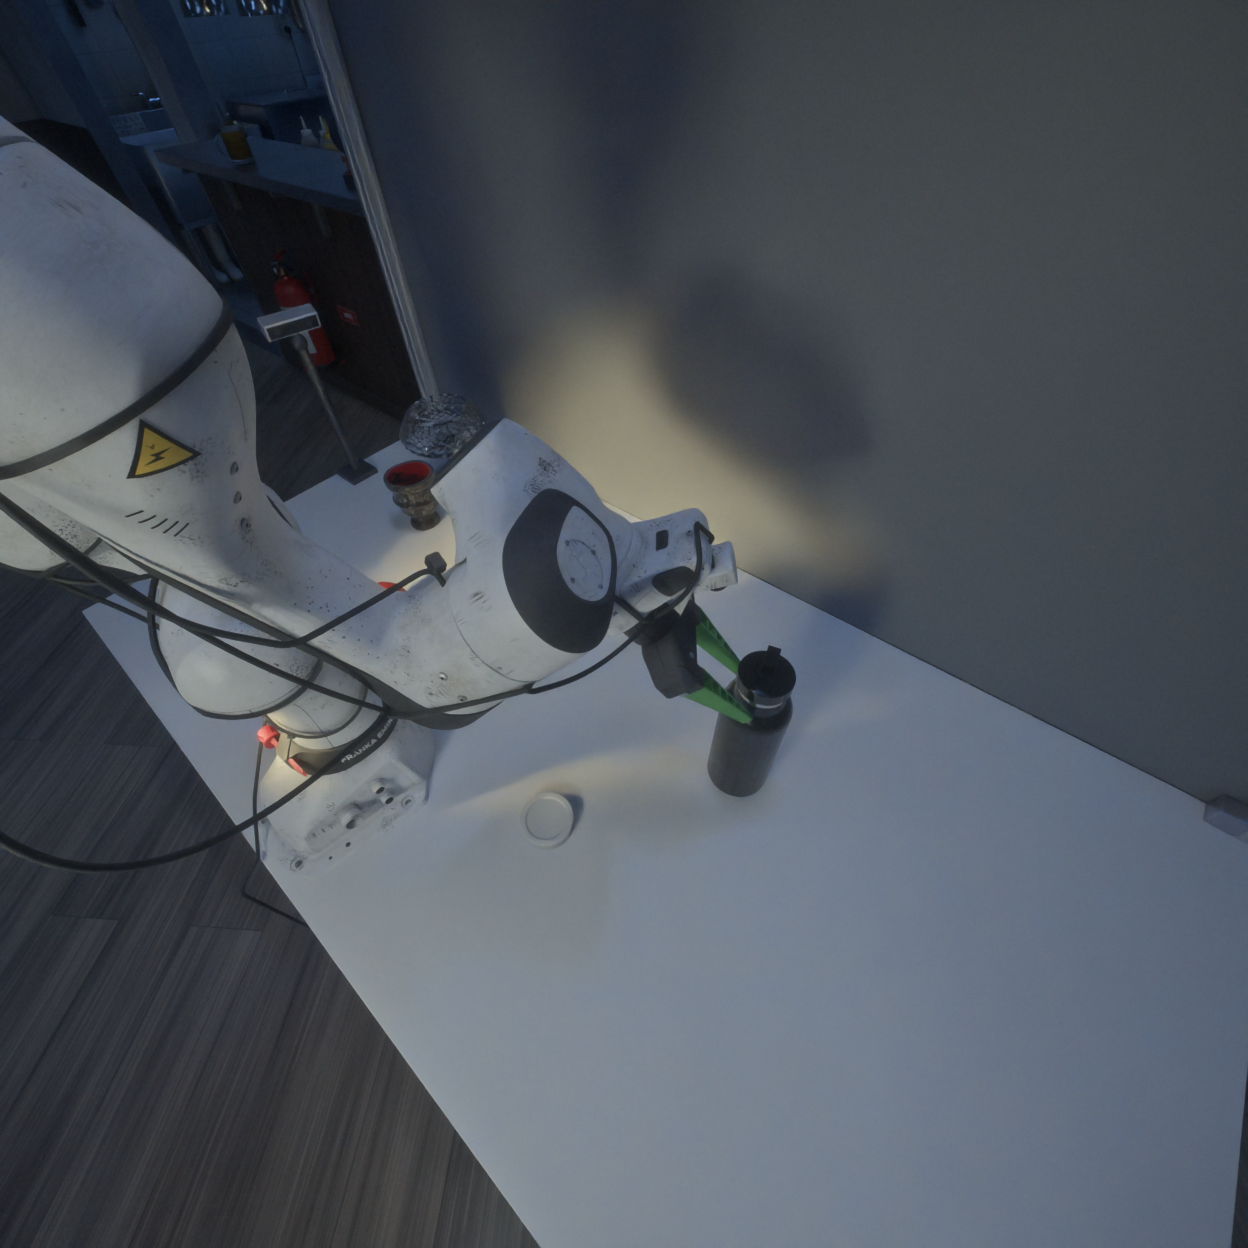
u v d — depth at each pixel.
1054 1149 0.466
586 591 0.320
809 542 0.799
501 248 0.845
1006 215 0.459
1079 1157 0.463
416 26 0.711
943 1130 0.476
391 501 1.086
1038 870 0.607
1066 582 0.602
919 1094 0.492
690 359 0.744
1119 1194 0.448
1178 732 0.621
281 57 4.113
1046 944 0.562
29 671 1.800
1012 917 0.579
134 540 0.240
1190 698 0.591
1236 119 0.361
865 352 0.595
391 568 0.961
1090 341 0.472
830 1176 0.461
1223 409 0.445
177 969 1.232
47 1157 1.039
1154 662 0.593
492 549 0.312
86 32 3.390
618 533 0.407
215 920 1.294
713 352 0.715
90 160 3.344
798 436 0.708
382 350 2.441
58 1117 1.076
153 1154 1.036
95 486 0.206
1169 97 0.373
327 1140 1.039
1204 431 0.460
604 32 0.573
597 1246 0.441
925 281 0.522
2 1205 1.000
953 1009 0.530
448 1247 0.946
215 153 2.175
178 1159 1.030
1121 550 0.550
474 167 0.786
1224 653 0.546
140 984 1.216
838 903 0.594
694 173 0.599
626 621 0.427
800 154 0.526
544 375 0.956
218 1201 0.993
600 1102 0.497
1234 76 0.352
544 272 0.818
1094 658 0.632
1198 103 0.367
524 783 0.696
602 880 0.618
